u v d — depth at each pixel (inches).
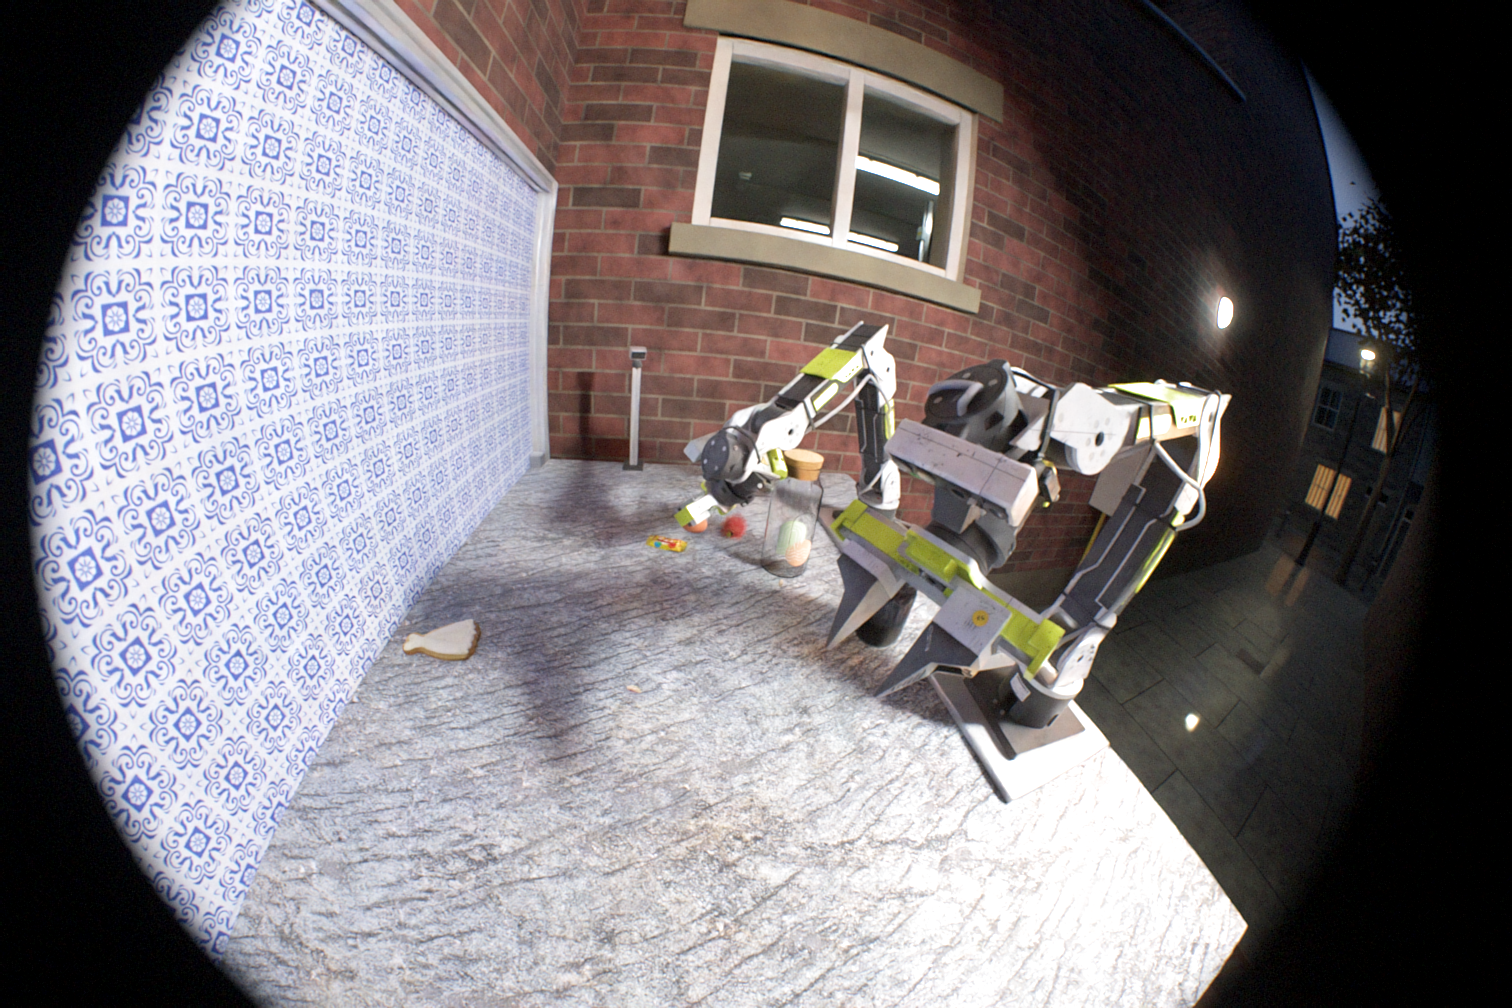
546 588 22.71
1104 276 48.27
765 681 18.39
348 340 12.12
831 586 26.75
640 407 49.34
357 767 9.20
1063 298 49.48
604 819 10.85
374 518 15.26
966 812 11.46
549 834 9.81
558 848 9.41
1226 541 101.51
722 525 31.62
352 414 13.18
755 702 17.10
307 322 9.43
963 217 44.68
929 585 9.49
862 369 23.65
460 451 24.67
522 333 34.28
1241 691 42.00
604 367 46.64
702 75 32.78
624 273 42.38
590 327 44.40
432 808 9.17
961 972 5.58
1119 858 7.52
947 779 13.08
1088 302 50.11
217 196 3.67
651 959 6.52
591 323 44.22
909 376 52.22
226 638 5.93
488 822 9.51
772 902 8.67
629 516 33.02
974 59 32.27
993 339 51.29
